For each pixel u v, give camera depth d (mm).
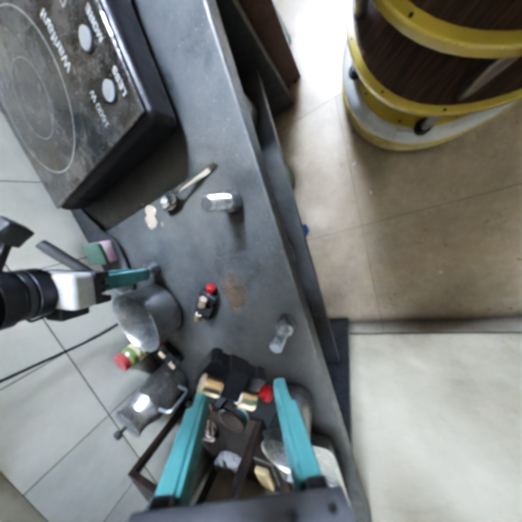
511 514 408
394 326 1013
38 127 314
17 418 357
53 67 253
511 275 787
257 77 604
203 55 228
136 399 455
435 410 622
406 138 636
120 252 457
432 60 401
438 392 667
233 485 355
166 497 102
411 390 702
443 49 262
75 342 445
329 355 873
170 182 318
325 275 1123
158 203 347
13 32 261
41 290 219
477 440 527
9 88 309
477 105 398
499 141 676
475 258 815
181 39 232
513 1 220
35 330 396
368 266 1006
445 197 786
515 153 670
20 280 209
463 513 428
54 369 409
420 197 819
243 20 453
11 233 196
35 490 360
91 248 450
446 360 762
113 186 382
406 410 648
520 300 803
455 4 237
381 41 421
